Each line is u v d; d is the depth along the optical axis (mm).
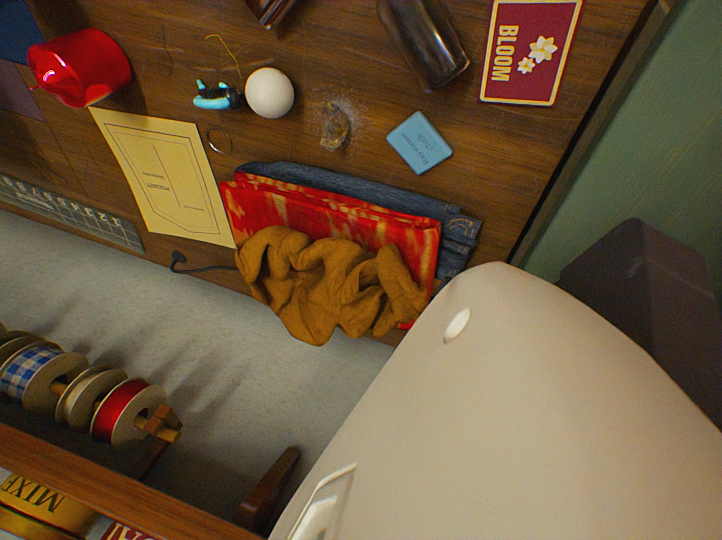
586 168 296
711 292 60
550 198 408
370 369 619
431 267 407
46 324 613
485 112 329
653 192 291
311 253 365
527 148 339
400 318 420
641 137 269
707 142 259
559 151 332
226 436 529
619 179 293
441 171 382
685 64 235
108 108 468
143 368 581
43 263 692
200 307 664
